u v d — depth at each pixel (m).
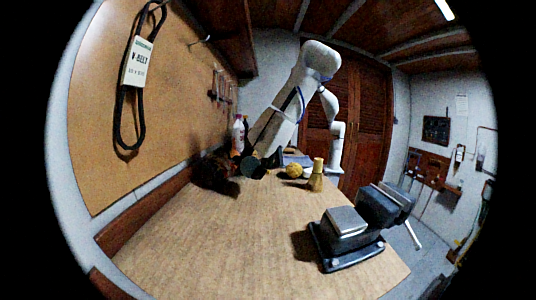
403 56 0.713
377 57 0.966
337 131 0.757
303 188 0.393
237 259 0.144
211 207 0.269
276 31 0.955
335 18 0.648
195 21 0.263
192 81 0.351
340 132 0.739
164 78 0.218
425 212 0.672
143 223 0.144
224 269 0.121
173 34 0.189
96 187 0.056
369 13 0.430
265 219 0.250
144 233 0.125
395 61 0.893
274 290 0.095
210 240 0.173
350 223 0.143
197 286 0.079
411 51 0.547
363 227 0.132
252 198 0.329
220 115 0.667
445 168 0.502
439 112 0.599
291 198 0.337
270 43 0.983
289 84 0.255
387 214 0.117
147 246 0.103
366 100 1.182
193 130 0.402
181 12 0.170
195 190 0.330
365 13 0.451
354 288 0.073
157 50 0.162
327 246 0.149
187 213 0.228
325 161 1.307
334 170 0.792
